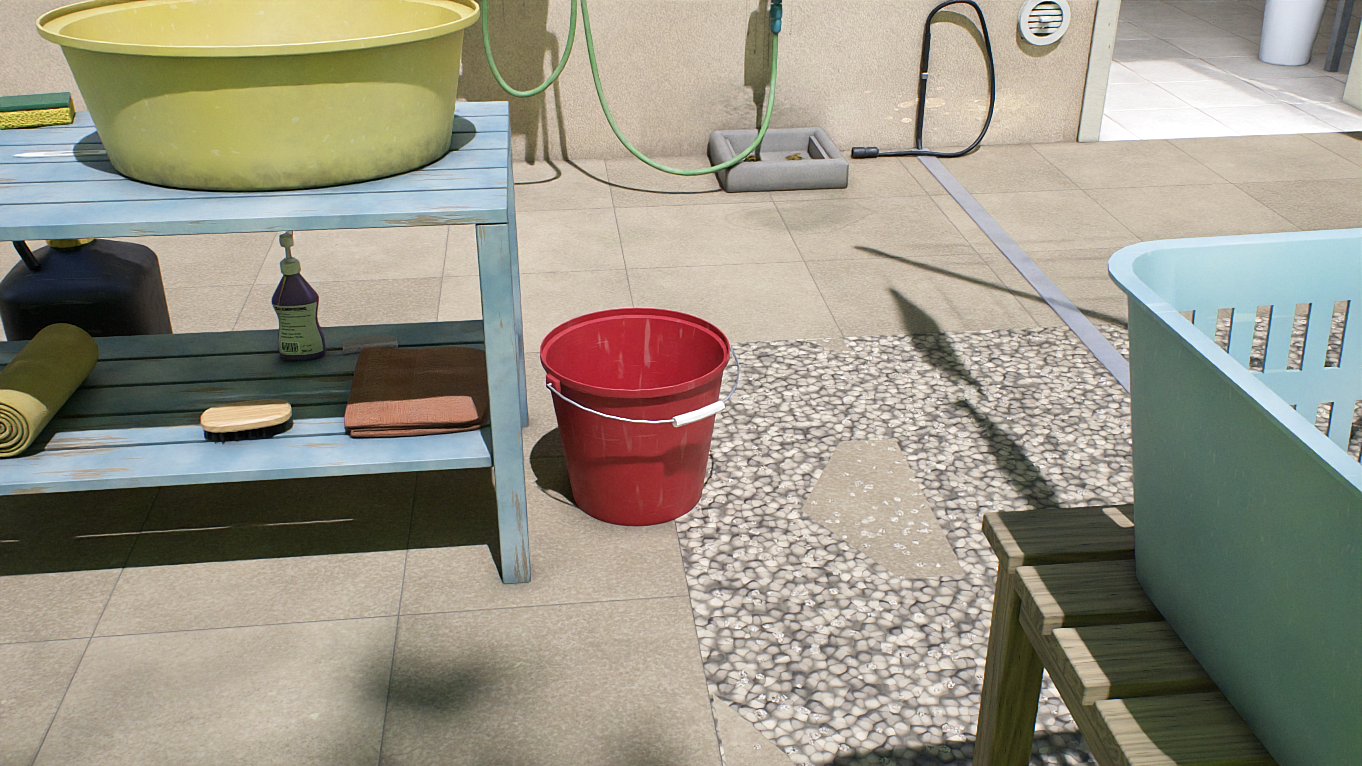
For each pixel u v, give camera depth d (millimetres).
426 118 1694
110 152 1685
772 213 3200
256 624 1768
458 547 1927
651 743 1563
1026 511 1014
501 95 3482
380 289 2782
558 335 2013
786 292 2768
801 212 3206
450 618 1777
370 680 1664
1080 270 2874
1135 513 907
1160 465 848
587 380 2077
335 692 1644
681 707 1619
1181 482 822
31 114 1885
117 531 1966
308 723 1595
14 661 1701
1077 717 898
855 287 2791
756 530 1966
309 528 1972
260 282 2816
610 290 2777
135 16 1787
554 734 1576
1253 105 4060
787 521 1988
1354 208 3222
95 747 1560
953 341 2552
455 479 2097
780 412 2295
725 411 2299
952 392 2362
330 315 2663
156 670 1683
